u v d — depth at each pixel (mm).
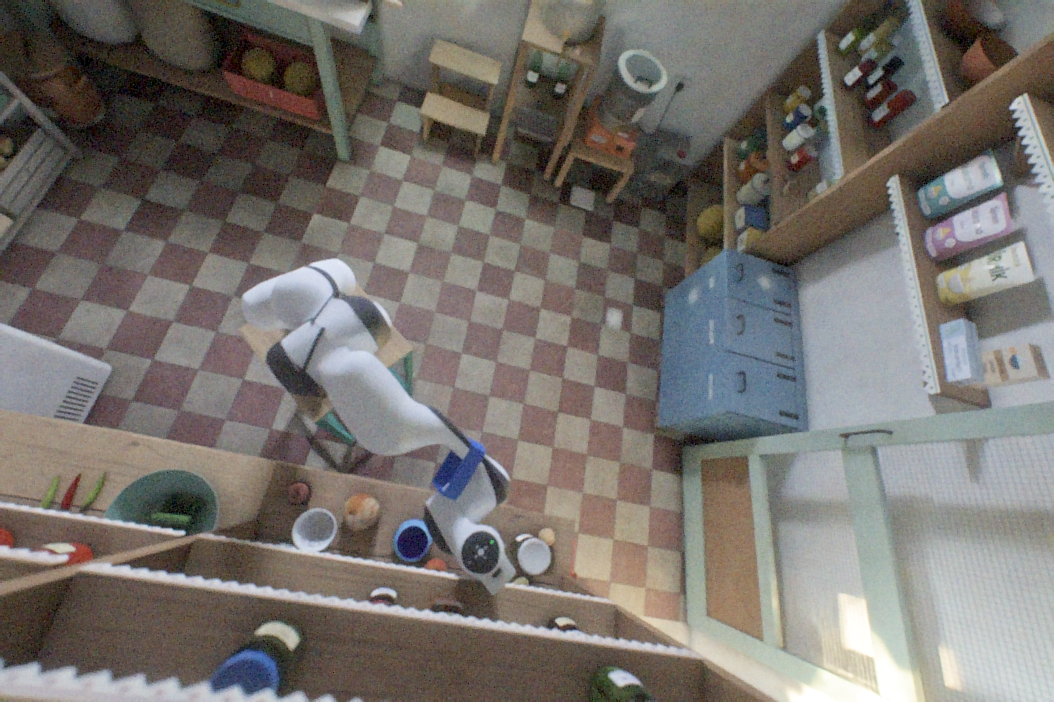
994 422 1070
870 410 1589
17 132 1906
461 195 2521
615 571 2045
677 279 2707
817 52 2031
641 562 2088
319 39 1743
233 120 2324
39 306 1827
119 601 495
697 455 2181
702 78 2300
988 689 1006
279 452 1867
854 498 1373
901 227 1440
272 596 533
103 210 2014
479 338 2260
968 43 1471
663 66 2279
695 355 2092
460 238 2426
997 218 1252
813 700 1414
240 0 1659
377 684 527
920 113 1684
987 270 1239
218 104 2333
